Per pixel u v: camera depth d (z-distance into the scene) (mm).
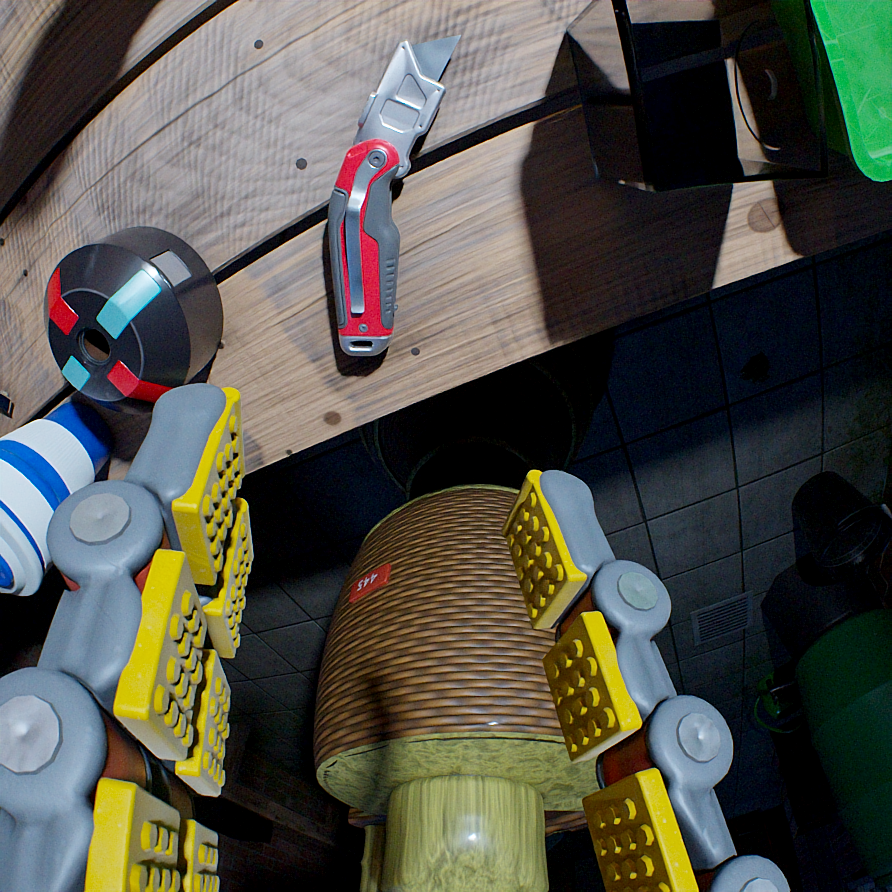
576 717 71
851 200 205
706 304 1050
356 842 2650
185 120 198
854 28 147
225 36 175
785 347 1094
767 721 2366
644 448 1283
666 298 249
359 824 527
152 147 204
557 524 87
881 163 152
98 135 197
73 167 205
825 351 1090
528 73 188
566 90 193
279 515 1453
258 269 245
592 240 234
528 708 372
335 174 218
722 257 233
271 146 209
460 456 786
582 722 69
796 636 1445
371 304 237
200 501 57
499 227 232
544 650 415
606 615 74
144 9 161
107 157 204
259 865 2222
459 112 200
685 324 1080
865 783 912
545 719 369
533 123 203
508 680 387
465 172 217
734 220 221
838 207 208
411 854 344
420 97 186
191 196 221
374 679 418
